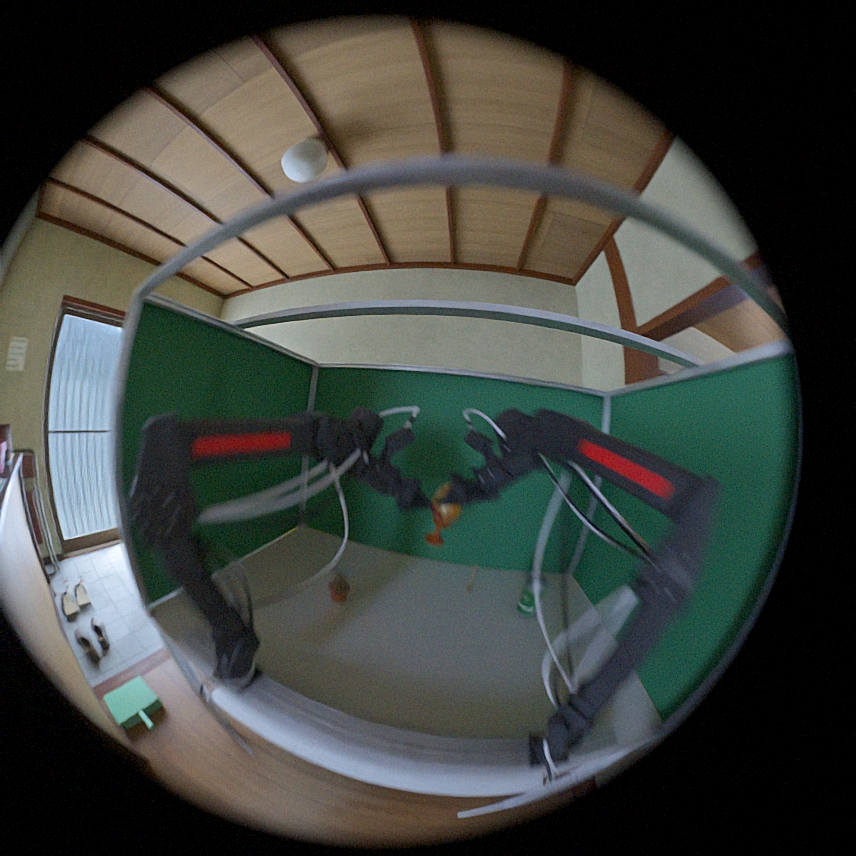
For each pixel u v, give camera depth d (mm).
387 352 1502
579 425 242
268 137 429
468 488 397
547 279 1178
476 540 784
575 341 1160
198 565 201
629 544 401
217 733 280
